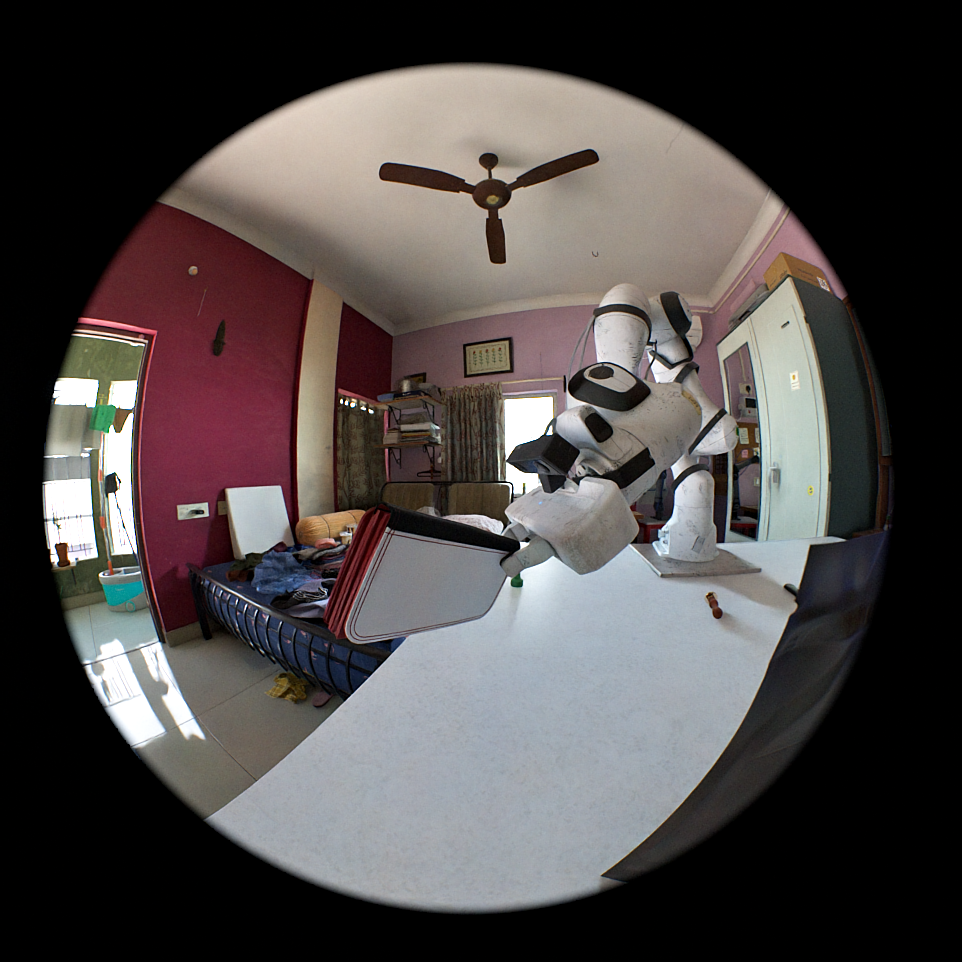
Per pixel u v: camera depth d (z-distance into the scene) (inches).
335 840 3.34
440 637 15.05
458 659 12.95
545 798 5.22
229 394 58.05
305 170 35.45
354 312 101.73
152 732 15.79
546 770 6.30
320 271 77.01
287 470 78.43
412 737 7.89
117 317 23.93
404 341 127.73
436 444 117.79
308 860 2.31
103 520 41.81
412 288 96.14
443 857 3.35
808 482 29.65
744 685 7.34
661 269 72.09
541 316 106.02
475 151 37.85
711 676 8.77
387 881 2.30
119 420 45.06
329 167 36.84
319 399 87.59
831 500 24.09
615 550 8.00
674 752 5.68
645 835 2.98
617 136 26.71
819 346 22.42
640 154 29.90
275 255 61.10
